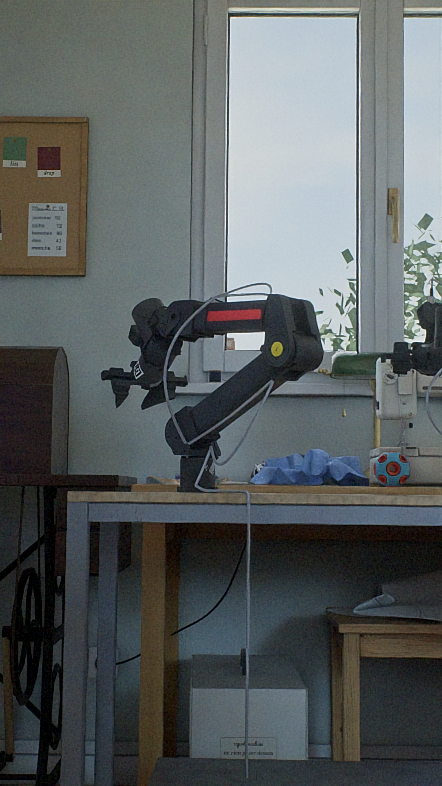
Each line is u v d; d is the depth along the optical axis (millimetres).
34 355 2432
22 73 2853
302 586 2725
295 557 2731
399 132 2837
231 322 1798
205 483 1835
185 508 1671
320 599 2721
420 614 2279
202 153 2864
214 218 2824
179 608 2724
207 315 1839
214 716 2151
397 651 2226
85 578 1665
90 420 2770
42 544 2743
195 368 2814
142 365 1956
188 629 2719
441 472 2273
